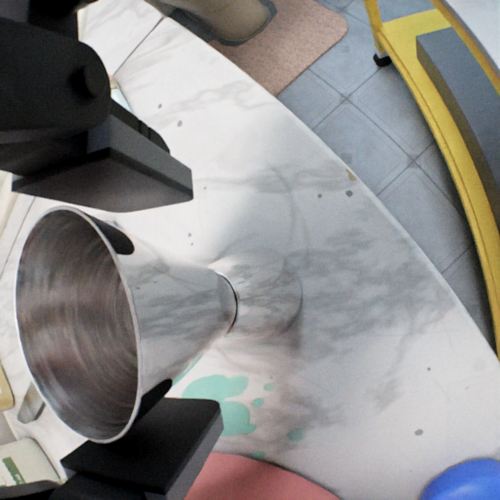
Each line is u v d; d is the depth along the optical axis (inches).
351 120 37.34
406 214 34.26
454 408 3.77
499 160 19.39
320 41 38.77
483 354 3.67
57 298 2.92
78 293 3.10
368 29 36.06
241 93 5.63
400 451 4.07
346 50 37.56
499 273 22.31
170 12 52.53
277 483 4.29
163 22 6.79
